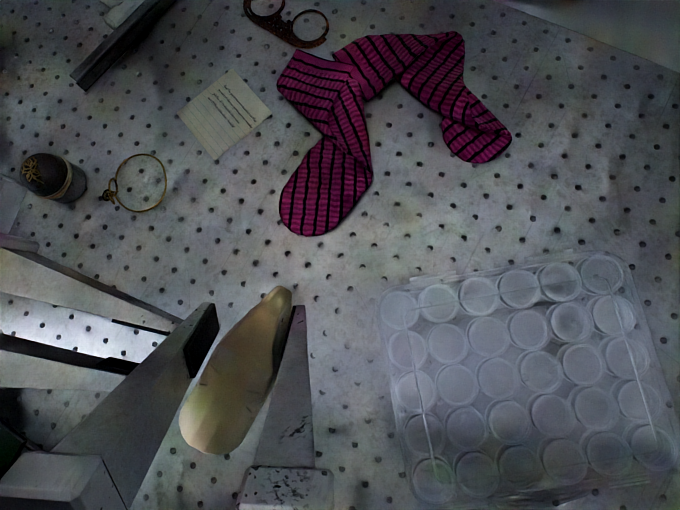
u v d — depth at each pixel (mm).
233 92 418
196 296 381
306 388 123
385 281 376
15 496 88
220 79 423
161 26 446
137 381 126
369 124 395
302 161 387
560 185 363
